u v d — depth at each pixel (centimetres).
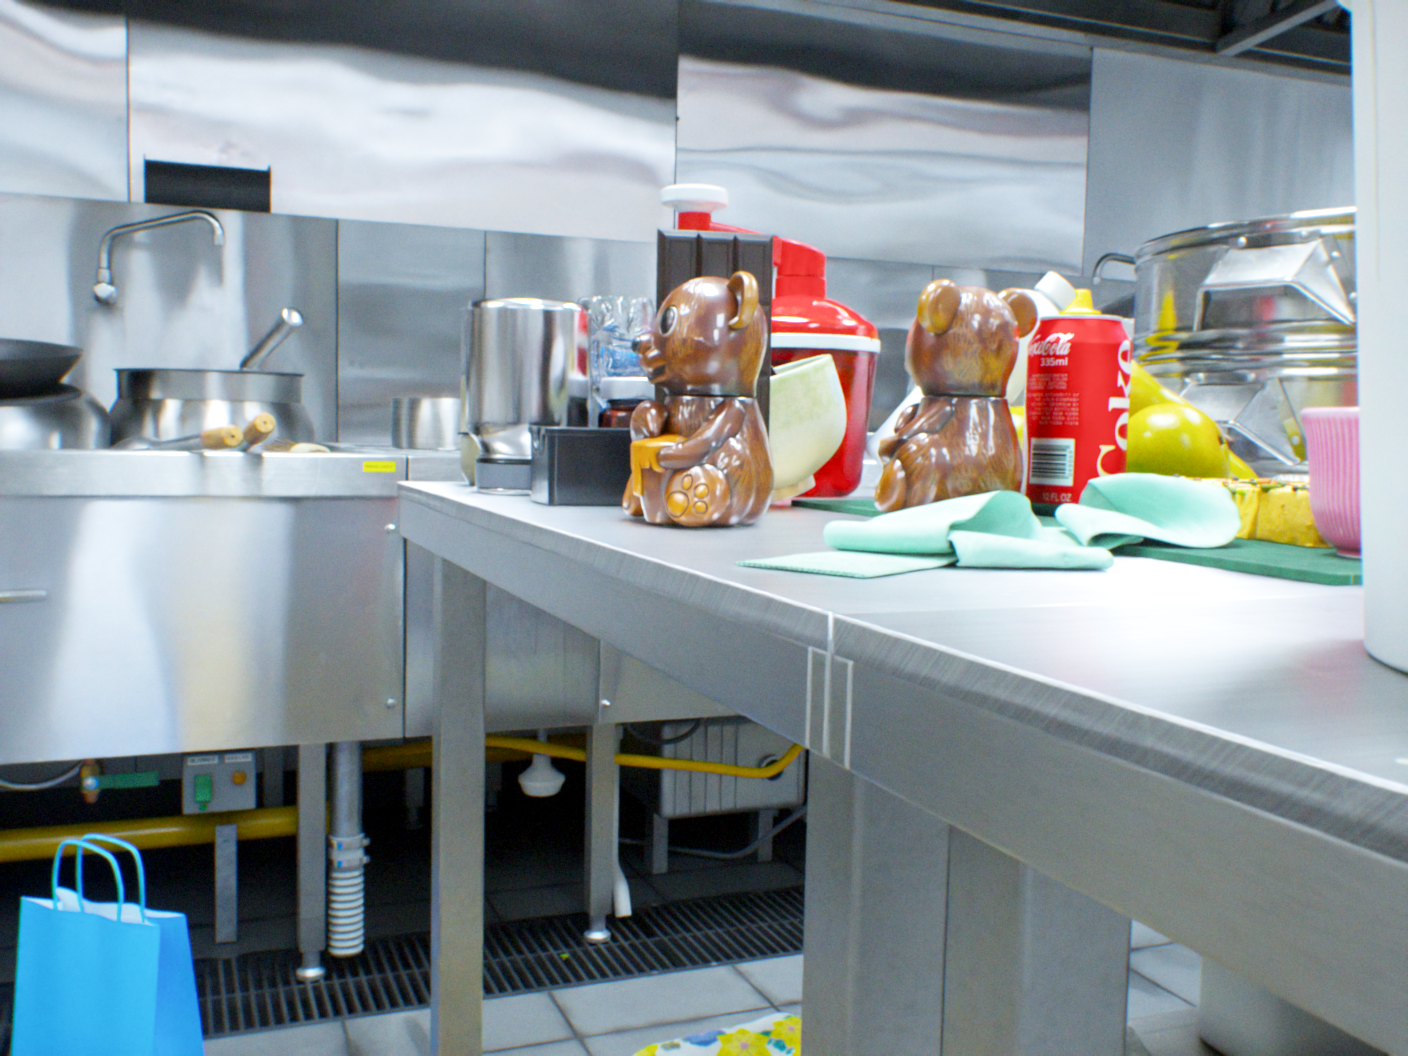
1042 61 340.3
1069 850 29.3
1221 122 363.6
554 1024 189.0
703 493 68.4
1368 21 32.0
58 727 179.9
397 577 195.5
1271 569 53.2
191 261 257.3
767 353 82.2
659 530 68.7
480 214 289.2
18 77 253.7
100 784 185.1
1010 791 31.3
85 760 186.6
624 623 57.6
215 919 225.1
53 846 204.5
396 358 273.5
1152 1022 144.3
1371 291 32.5
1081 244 349.5
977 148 335.1
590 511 81.9
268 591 188.6
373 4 277.2
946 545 53.8
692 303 70.5
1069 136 345.2
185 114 265.3
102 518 179.8
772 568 51.7
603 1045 183.0
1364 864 22.1
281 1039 182.5
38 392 205.5
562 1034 185.9
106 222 251.1
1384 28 31.0
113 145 260.9
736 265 81.2
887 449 77.5
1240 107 365.6
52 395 205.2
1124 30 338.8
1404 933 21.4
